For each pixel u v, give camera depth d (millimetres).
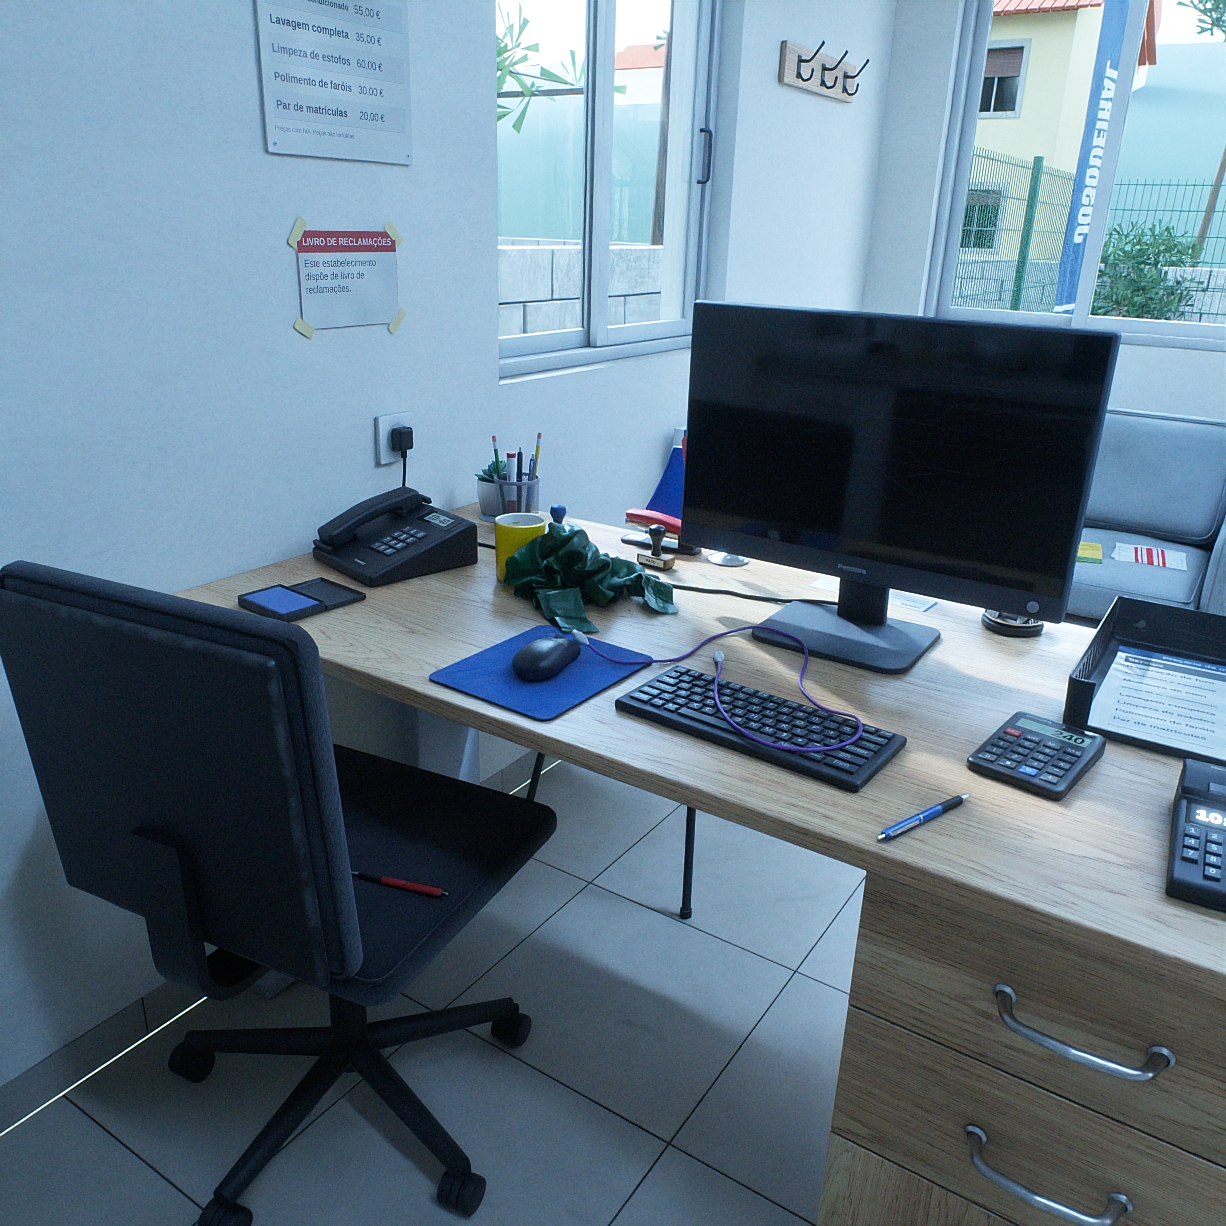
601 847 2205
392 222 1717
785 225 2949
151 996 1651
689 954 1890
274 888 1061
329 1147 1476
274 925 1088
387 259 1722
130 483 1425
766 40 2626
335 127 1570
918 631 1428
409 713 1920
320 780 1009
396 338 1782
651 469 2616
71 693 1084
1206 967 800
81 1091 1556
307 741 993
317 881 1063
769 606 1530
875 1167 1064
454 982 1802
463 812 1471
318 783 1011
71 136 1259
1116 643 1422
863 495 1346
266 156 1491
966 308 3501
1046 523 1229
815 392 1343
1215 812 952
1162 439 2962
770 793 1025
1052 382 1181
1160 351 3129
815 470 1373
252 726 972
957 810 1005
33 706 1126
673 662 1324
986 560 1281
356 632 1386
